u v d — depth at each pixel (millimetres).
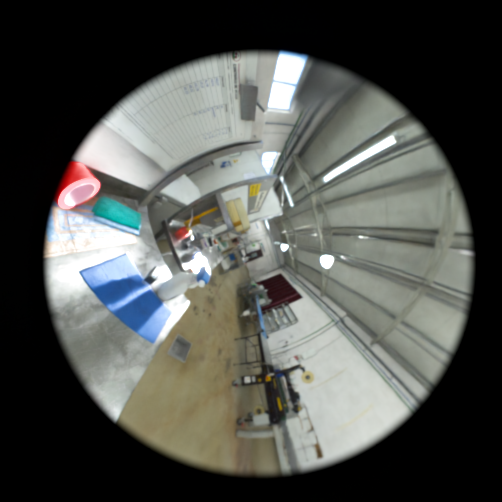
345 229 2230
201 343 849
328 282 3881
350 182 1167
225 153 164
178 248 393
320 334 2511
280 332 3280
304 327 3057
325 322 2775
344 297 2807
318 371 1306
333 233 2991
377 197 764
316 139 886
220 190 329
